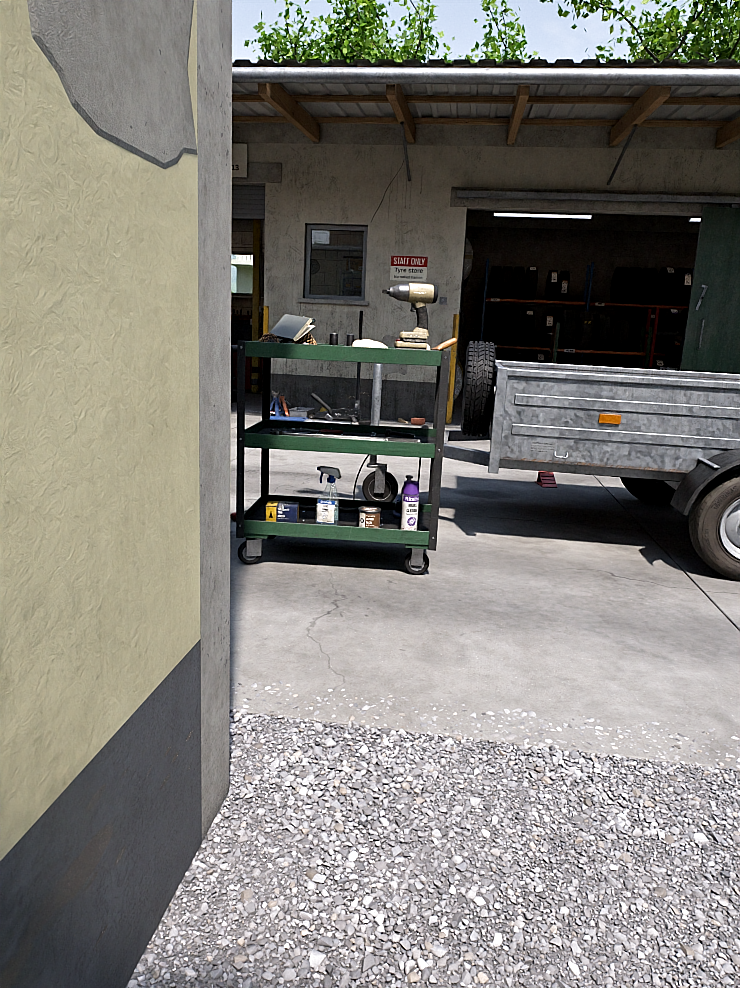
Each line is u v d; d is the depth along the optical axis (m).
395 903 1.144
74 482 0.748
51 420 0.697
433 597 2.509
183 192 0.968
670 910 1.158
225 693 1.328
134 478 0.886
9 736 0.668
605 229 11.894
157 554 0.973
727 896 1.196
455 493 4.242
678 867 1.260
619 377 2.891
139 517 0.909
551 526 3.576
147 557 0.942
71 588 0.758
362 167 7.373
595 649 2.142
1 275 0.607
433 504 2.620
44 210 0.660
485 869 1.224
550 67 5.194
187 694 1.129
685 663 2.075
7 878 0.682
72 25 0.680
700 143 6.900
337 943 1.064
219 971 1.004
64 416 0.719
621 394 2.918
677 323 9.607
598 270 12.045
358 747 1.574
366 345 2.531
